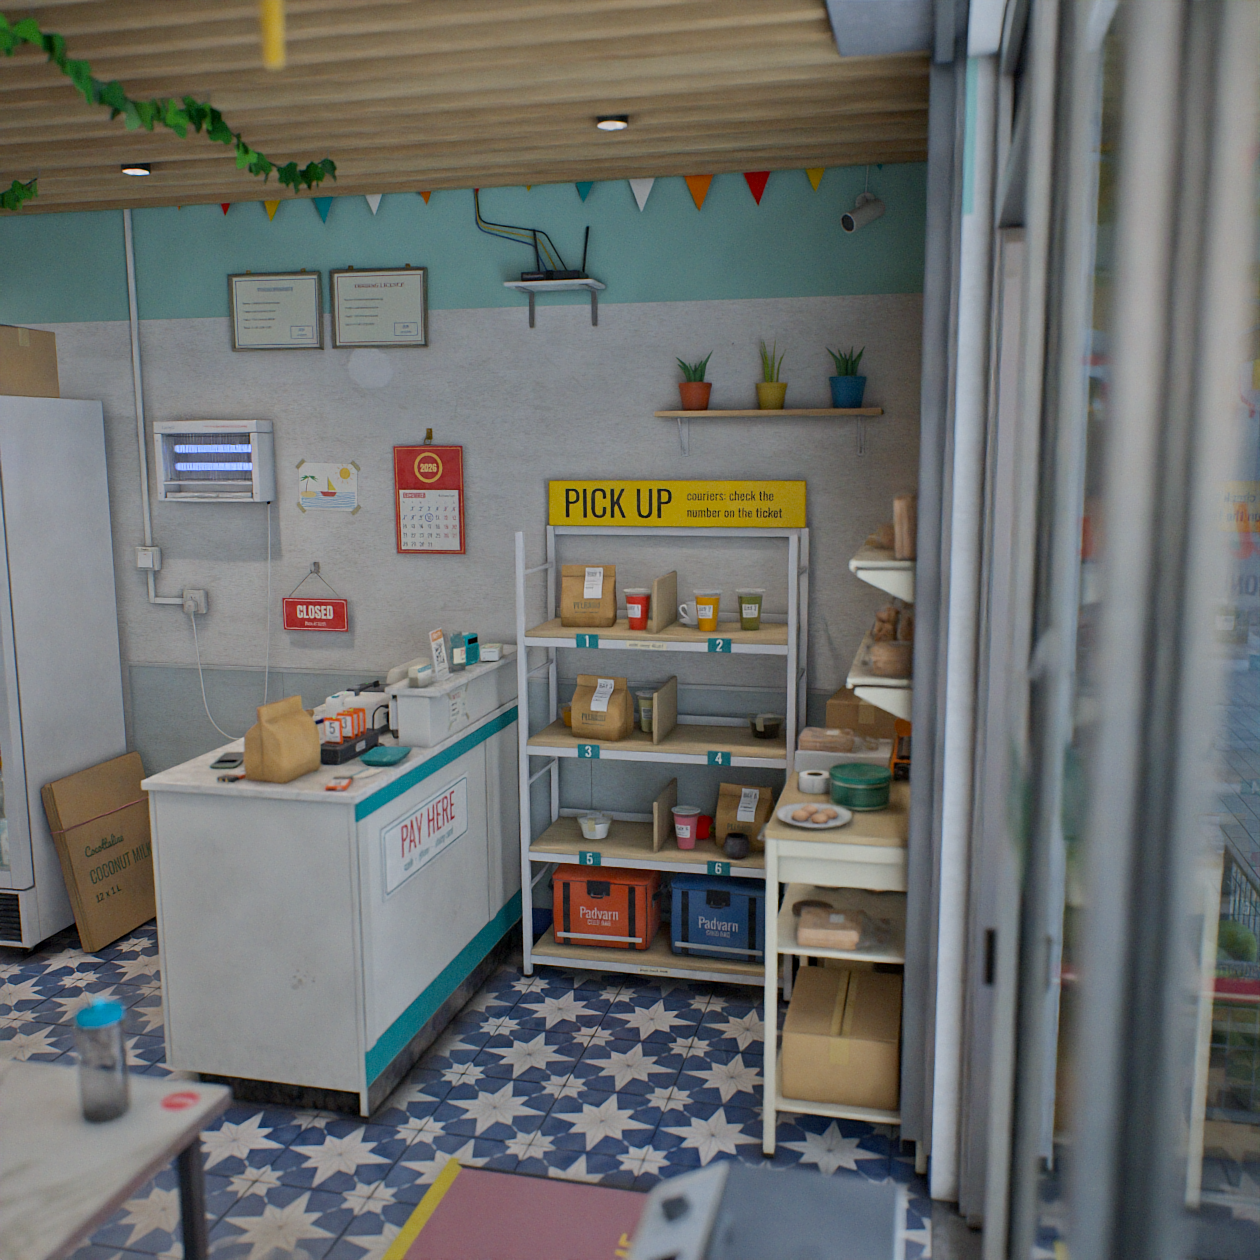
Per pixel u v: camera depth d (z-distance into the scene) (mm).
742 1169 1539
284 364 4403
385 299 4270
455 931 3803
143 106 2667
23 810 4220
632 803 4331
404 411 4321
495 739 4103
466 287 4202
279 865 3184
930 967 2831
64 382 4626
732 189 3945
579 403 4168
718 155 3674
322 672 4541
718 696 4200
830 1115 3039
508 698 4217
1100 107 3706
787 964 3894
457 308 4220
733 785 4042
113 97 2578
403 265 4243
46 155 3585
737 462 4070
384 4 2478
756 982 3927
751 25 2603
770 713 4036
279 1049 3267
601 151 3607
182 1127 1867
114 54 2674
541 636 3932
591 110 3154
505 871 4240
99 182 4006
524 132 3359
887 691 2836
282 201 4314
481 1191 2927
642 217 4026
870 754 3412
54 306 4589
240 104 3063
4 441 4081
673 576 4089
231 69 2781
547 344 4164
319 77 2846
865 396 3941
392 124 3284
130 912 4529
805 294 3939
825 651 4093
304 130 3345
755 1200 1475
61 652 4378
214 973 3280
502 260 4158
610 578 4039
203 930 3269
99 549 4561
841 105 3149
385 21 2483
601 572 4042
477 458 4283
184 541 4604
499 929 4185
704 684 4208
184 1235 1967
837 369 3860
